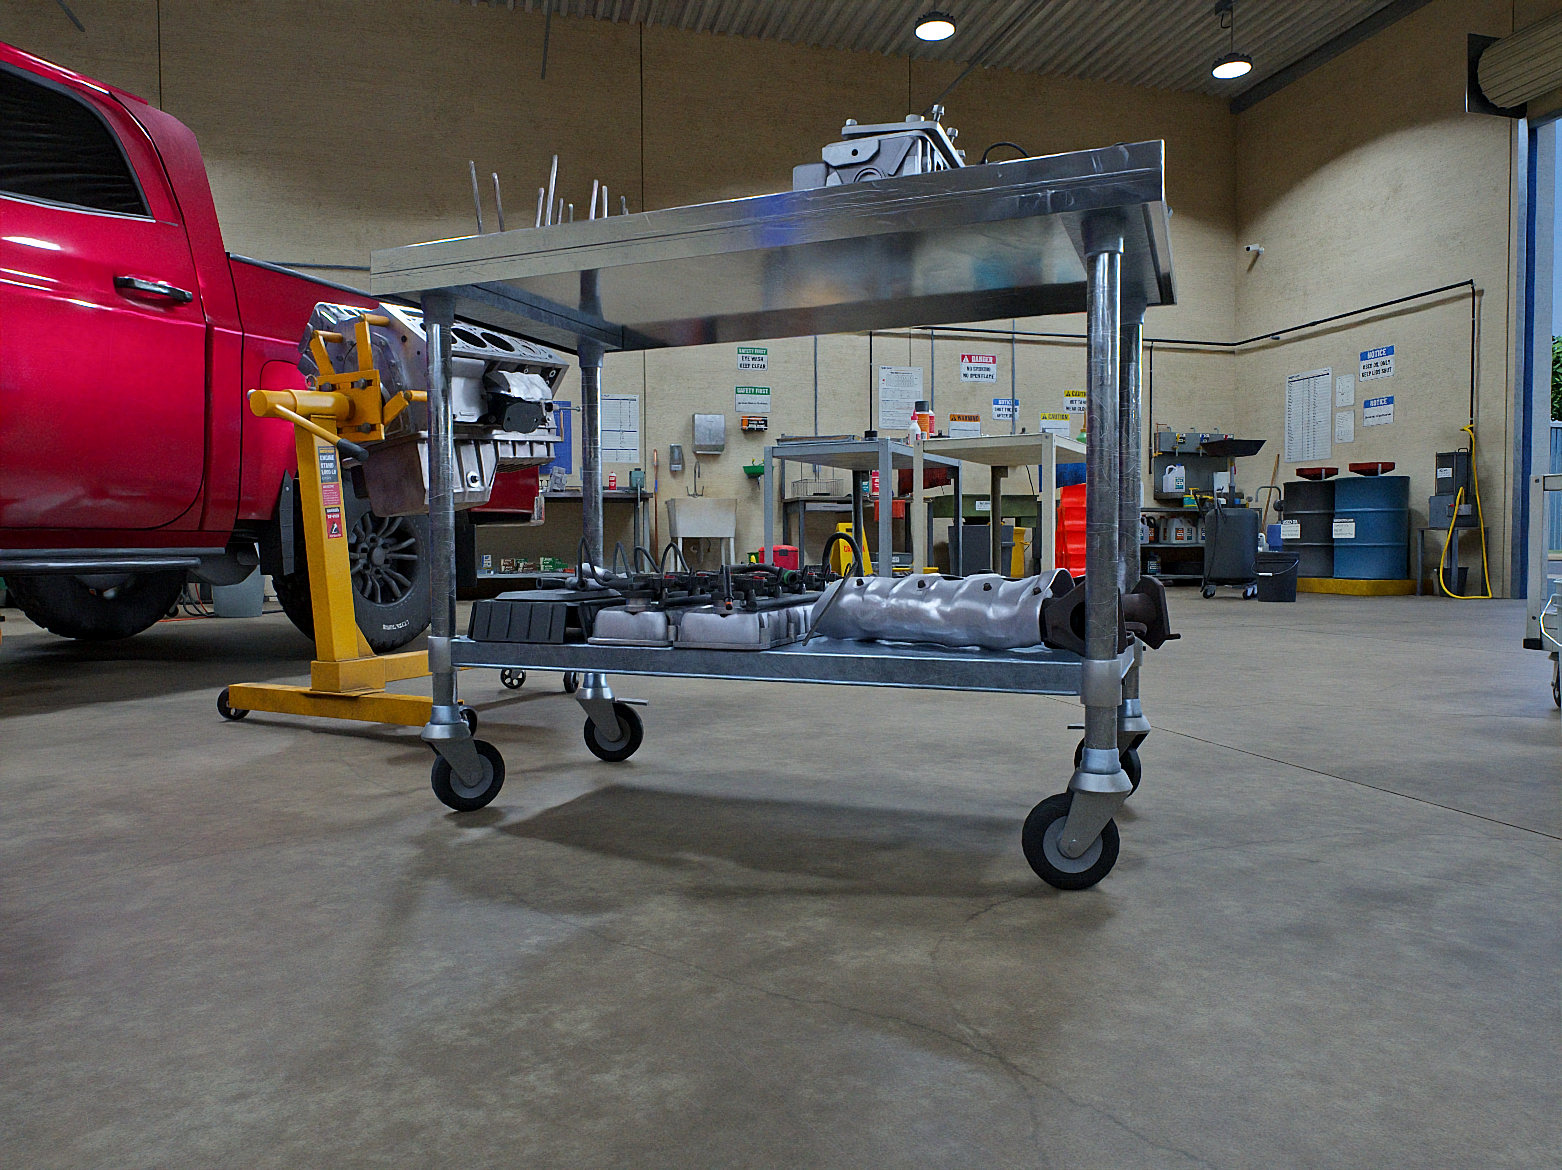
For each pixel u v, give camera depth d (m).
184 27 8.574
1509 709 2.832
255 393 2.398
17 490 3.120
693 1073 0.909
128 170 3.533
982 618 1.504
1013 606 1.474
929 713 2.827
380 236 9.020
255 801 1.888
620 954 1.174
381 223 9.019
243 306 3.818
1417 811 1.772
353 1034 0.984
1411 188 9.063
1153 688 3.283
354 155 8.943
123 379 3.390
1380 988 1.072
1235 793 1.908
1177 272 11.057
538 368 2.993
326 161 8.888
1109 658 1.361
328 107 8.877
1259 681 3.431
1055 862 1.381
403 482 2.709
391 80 8.998
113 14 8.439
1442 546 8.825
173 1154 0.790
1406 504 8.868
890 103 10.169
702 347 9.778
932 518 9.737
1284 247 10.539
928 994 1.066
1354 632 5.245
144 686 3.460
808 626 1.742
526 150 9.307
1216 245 11.168
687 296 1.856
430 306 1.736
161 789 1.985
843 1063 0.925
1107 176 1.284
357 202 8.963
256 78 8.726
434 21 9.070
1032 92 10.552
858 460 4.605
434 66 9.083
